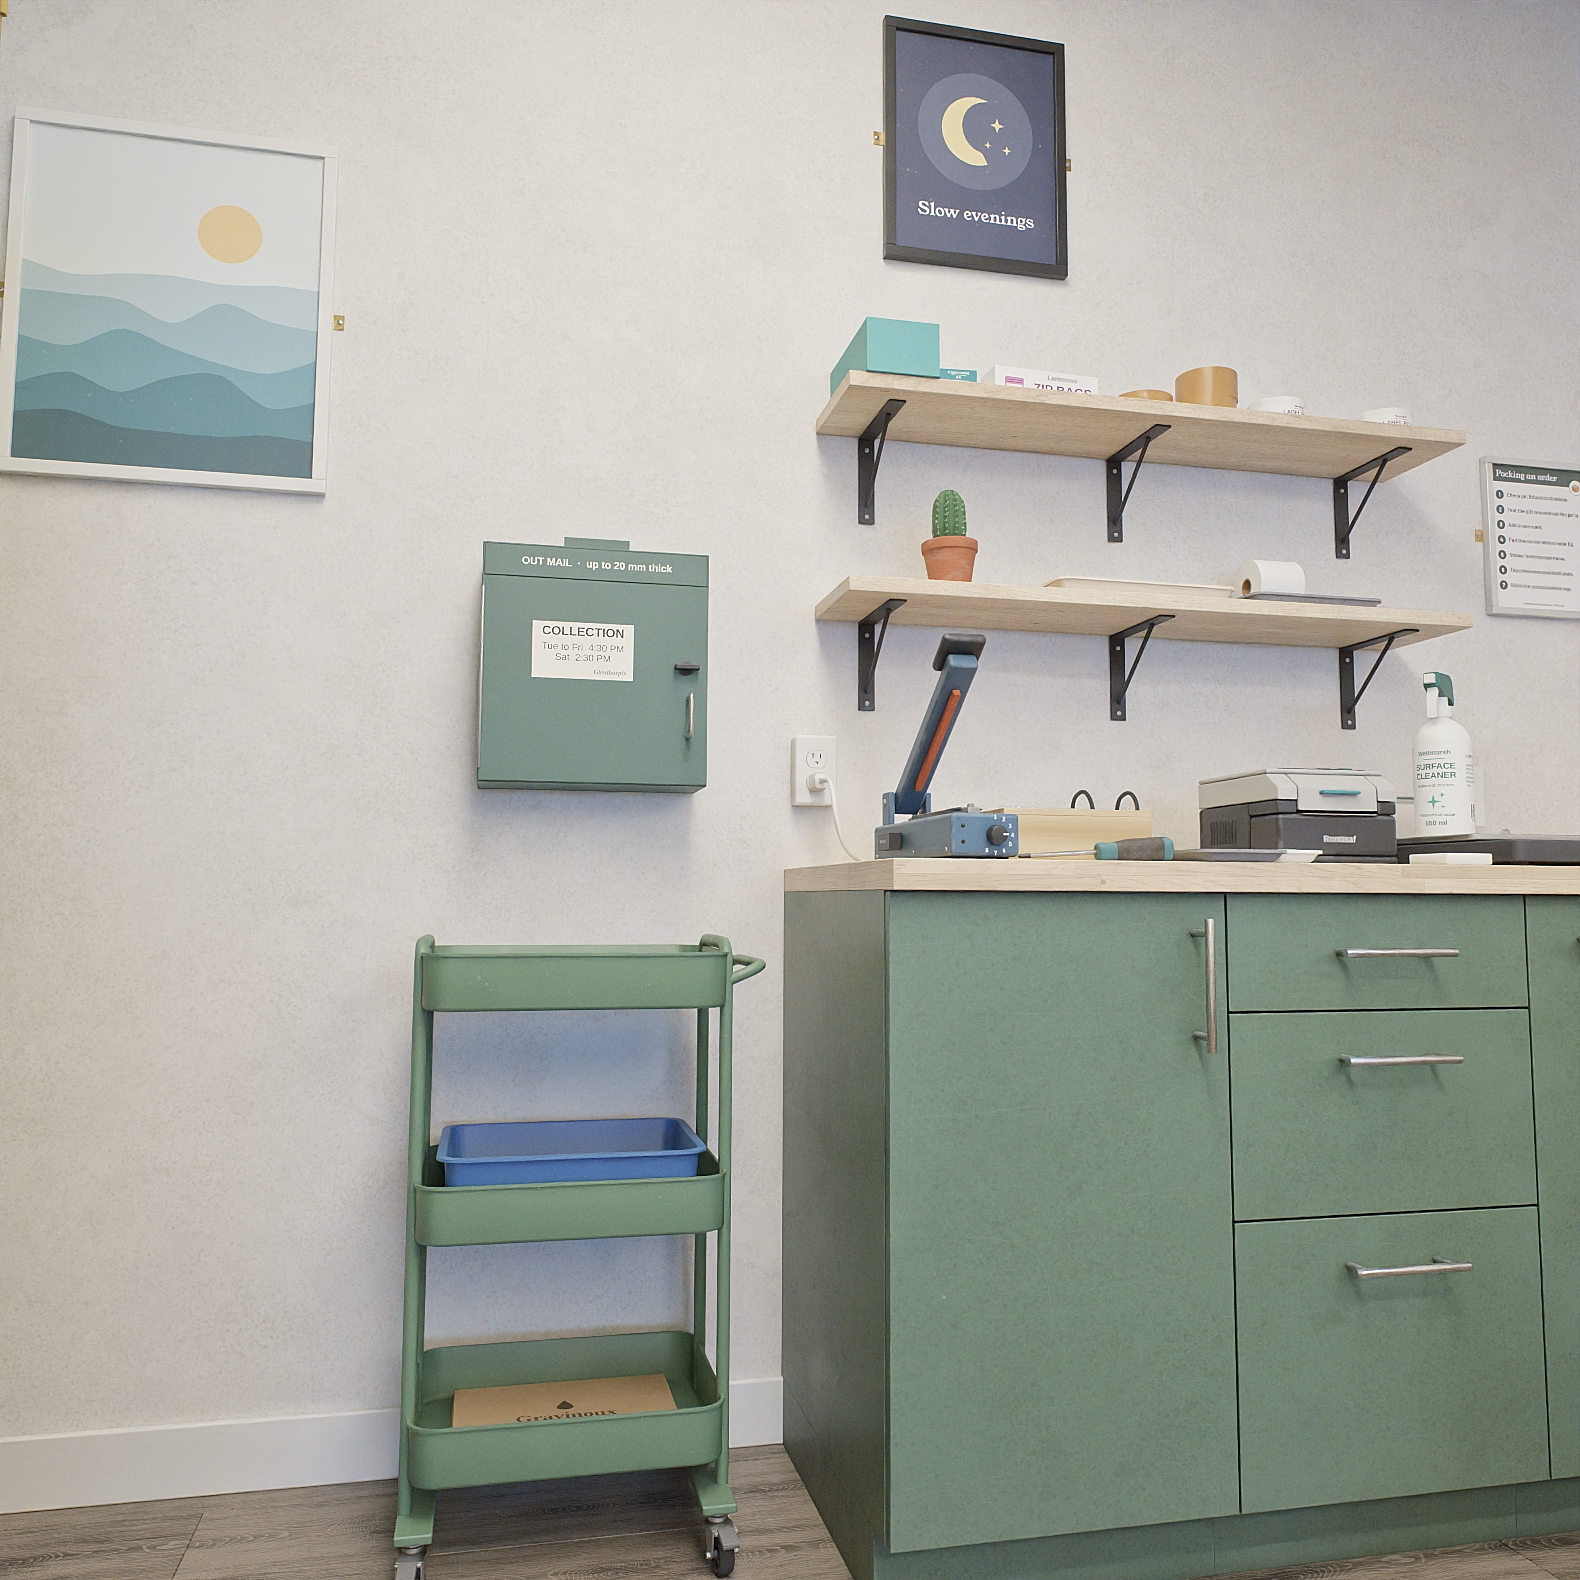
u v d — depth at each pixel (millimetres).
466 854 2016
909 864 1546
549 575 1950
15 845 1876
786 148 2237
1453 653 2452
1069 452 2285
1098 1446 1558
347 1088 1948
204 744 1945
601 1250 2010
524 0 2155
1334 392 2443
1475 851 1825
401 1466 1622
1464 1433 1669
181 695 1943
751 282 2202
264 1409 1885
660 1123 1956
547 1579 1626
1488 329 2534
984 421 2139
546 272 2124
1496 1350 1689
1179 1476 1577
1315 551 2404
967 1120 1556
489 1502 1833
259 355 2000
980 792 2215
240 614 1972
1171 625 2202
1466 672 2455
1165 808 2290
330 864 1970
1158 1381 1582
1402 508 2454
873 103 2281
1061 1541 1603
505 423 2087
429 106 2104
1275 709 2356
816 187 2243
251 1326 1890
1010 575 2262
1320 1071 1667
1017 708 2243
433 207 2092
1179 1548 1637
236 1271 1892
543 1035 2018
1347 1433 1632
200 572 1964
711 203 2198
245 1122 1912
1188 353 2380
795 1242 1981
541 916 2033
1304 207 2463
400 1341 1934
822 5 2276
